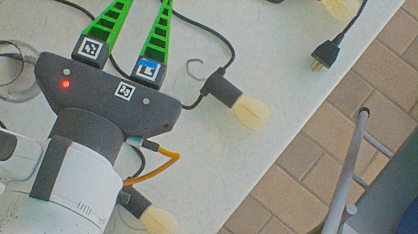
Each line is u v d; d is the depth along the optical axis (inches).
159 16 26.42
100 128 23.74
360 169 69.65
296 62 41.17
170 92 40.99
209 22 41.39
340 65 41.16
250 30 41.35
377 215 51.43
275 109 40.90
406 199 51.55
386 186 51.64
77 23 41.37
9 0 41.50
